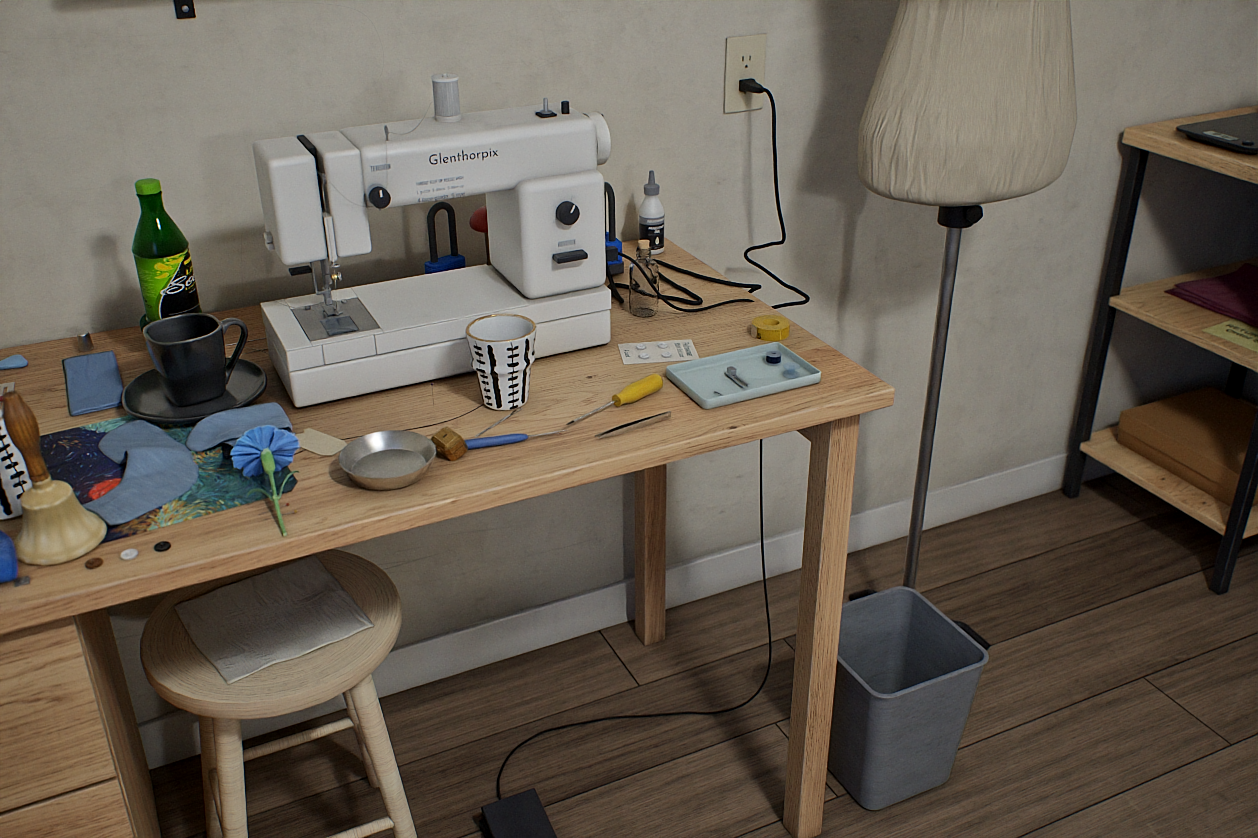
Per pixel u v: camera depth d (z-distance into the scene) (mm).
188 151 1546
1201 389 2565
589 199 1422
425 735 1967
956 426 2405
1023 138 1616
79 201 1515
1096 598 2275
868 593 2205
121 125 1499
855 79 1945
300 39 1547
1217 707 2011
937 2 1554
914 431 2358
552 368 1464
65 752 1158
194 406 1364
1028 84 1595
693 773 1886
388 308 1430
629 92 1780
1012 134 1608
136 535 1150
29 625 1064
